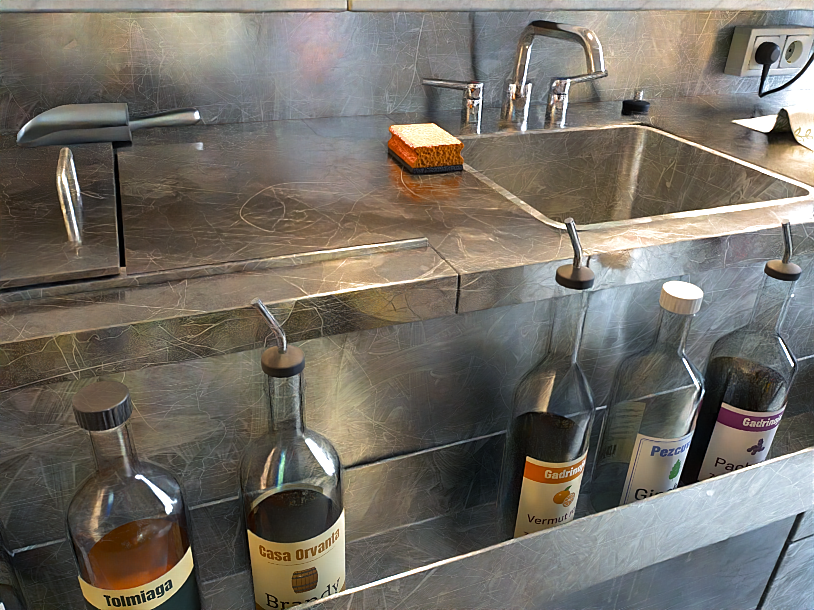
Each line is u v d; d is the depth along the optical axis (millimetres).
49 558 555
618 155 1050
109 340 472
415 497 688
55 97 867
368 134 933
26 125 845
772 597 1117
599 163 1043
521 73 1002
